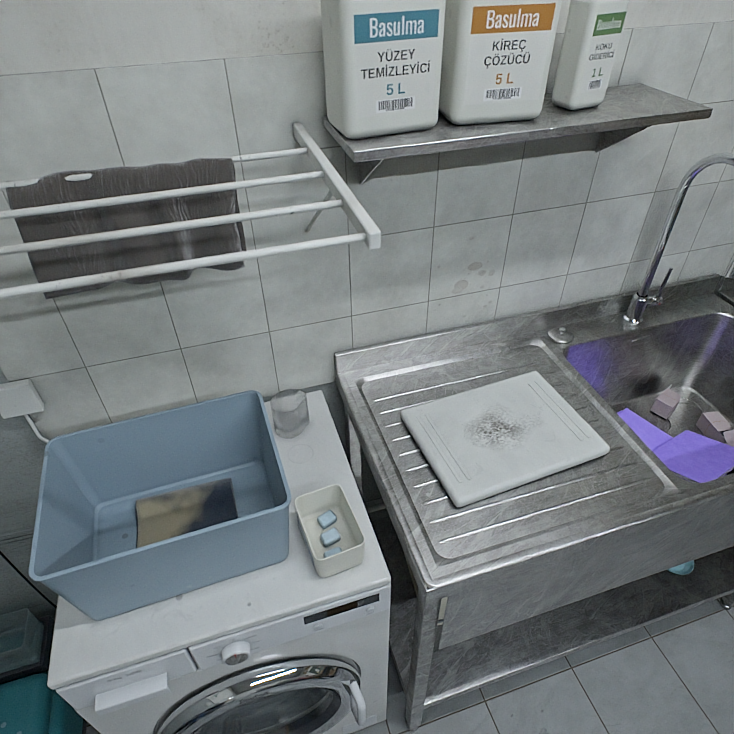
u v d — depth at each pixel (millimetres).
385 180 1099
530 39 852
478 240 1267
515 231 1284
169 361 1213
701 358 1661
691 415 1640
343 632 1094
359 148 847
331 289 1226
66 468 1043
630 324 1524
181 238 896
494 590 1040
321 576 1002
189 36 852
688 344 1617
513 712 1581
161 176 835
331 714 1270
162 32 839
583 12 894
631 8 1042
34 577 803
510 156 1153
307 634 1040
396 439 1210
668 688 1626
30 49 802
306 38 904
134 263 895
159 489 1160
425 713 1581
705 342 1627
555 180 1227
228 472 1194
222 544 912
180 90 888
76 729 1451
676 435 1579
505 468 1109
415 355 1418
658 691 1620
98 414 1244
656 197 1353
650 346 1566
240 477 1183
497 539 1019
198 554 908
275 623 974
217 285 1131
